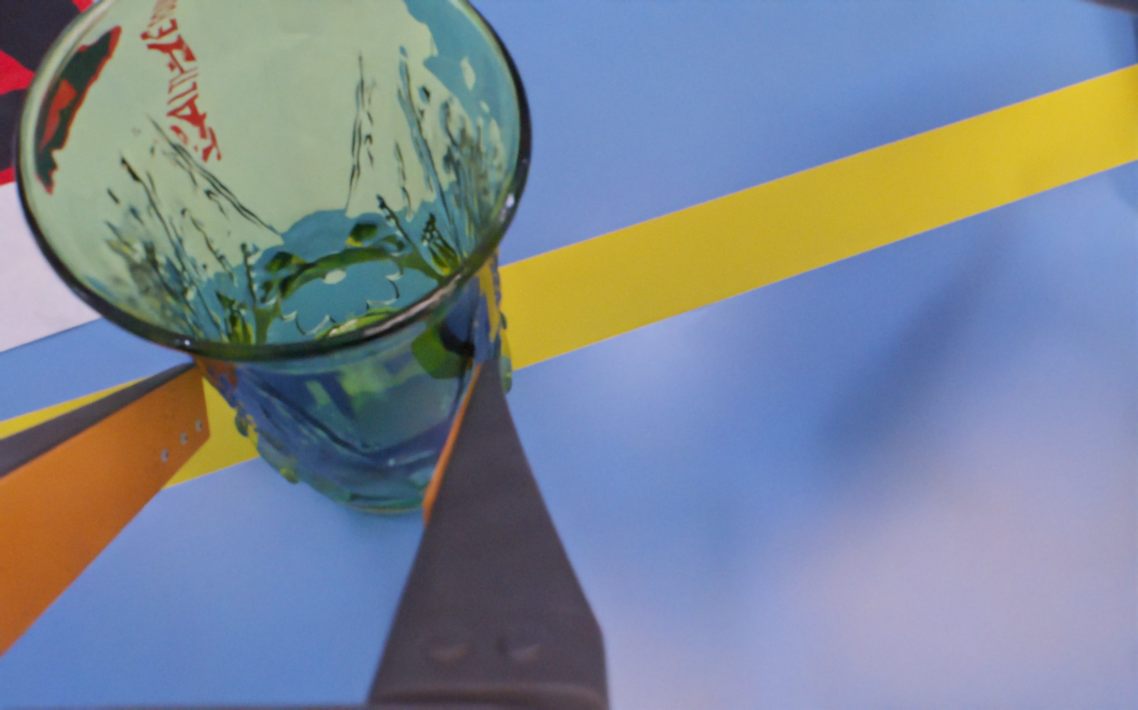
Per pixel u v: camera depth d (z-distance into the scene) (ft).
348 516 0.875
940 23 1.159
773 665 0.850
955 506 0.920
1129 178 1.087
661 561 0.879
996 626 0.878
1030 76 1.136
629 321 0.973
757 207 1.037
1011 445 0.949
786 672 0.848
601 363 0.953
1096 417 0.968
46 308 0.927
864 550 0.897
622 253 1.003
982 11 1.171
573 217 1.017
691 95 1.091
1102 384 0.983
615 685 0.834
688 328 0.975
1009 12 1.173
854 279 1.011
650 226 1.019
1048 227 1.054
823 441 0.937
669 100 1.086
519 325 0.962
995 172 1.077
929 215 1.049
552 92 1.079
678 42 1.120
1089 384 0.982
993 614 0.882
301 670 0.821
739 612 0.866
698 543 0.888
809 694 0.843
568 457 0.912
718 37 1.127
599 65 1.098
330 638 0.832
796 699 0.840
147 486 0.544
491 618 0.271
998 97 1.121
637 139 1.062
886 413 0.953
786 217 1.035
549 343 0.957
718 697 0.836
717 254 1.011
